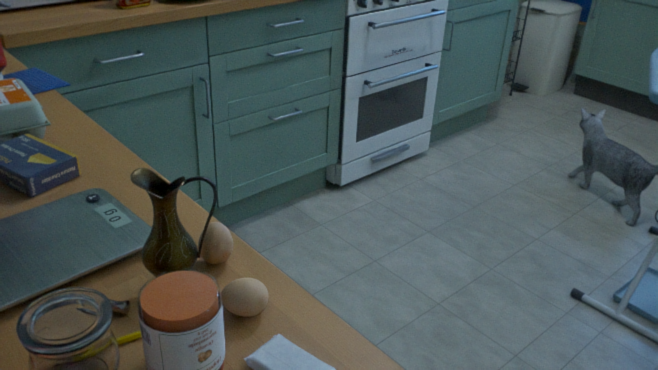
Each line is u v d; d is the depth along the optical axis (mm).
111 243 733
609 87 3665
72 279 679
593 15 3541
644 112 3554
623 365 1847
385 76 2552
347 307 2024
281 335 615
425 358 1839
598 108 3656
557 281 2190
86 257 708
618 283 2194
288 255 2260
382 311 2014
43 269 686
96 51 1703
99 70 1731
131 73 1800
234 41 1999
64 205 802
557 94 3834
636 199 2479
